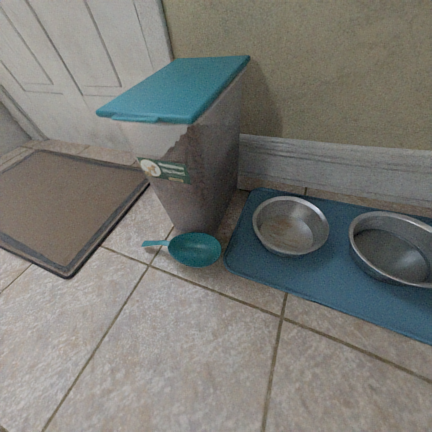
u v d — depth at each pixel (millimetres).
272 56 439
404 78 390
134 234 599
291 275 459
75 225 641
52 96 824
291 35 404
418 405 320
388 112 433
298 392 339
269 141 580
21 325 470
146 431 334
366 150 495
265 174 668
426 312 387
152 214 642
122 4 487
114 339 424
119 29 529
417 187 508
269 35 416
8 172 906
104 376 386
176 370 377
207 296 456
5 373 415
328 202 579
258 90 499
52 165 901
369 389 333
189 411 341
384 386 334
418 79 385
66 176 830
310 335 385
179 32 476
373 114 445
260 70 466
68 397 376
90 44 596
